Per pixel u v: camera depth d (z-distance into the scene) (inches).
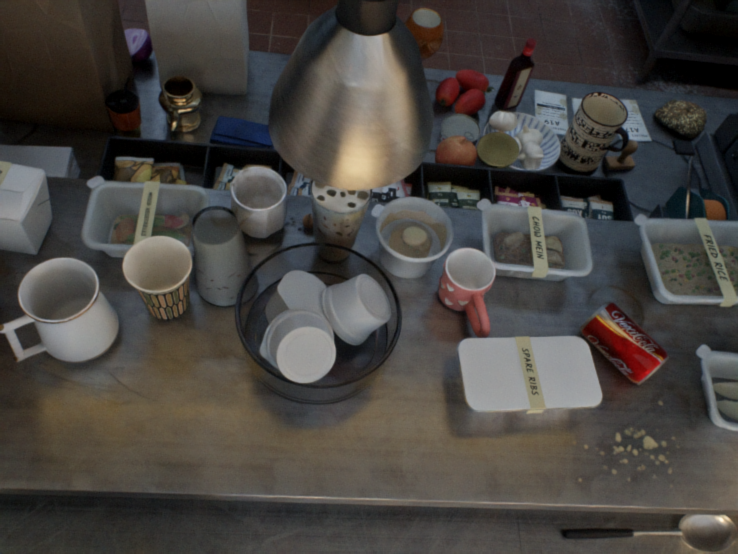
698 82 121.02
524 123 56.72
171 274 38.13
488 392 35.87
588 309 42.10
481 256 39.74
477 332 38.79
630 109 61.38
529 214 42.34
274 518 38.94
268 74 57.94
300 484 34.27
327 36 21.10
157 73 56.34
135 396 35.56
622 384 39.61
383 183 23.89
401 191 51.33
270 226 40.27
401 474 35.17
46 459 33.34
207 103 55.28
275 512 39.12
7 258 38.86
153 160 50.74
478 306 38.14
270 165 51.23
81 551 36.78
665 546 40.95
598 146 53.07
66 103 49.70
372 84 21.21
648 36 113.89
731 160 55.86
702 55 112.49
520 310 41.43
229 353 37.50
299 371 33.31
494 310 41.19
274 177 40.37
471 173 52.04
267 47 111.64
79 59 46.10
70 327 33.15
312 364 33.40
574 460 36.77
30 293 33.50
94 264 39.37
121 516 37.96
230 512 38.81
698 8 109.10
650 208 55.36
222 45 51.52
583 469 36.56
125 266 34.75
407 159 23.59
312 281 37.46
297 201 43.69
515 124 53.95
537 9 126.43
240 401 36.14
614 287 43.18
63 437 33.99
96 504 38.13
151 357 36.80
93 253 39.74
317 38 21.38
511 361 37.02
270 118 24.08
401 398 37.39
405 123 22.65
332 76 21.18
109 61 50.17
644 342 38.12
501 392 35.96
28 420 34.21
